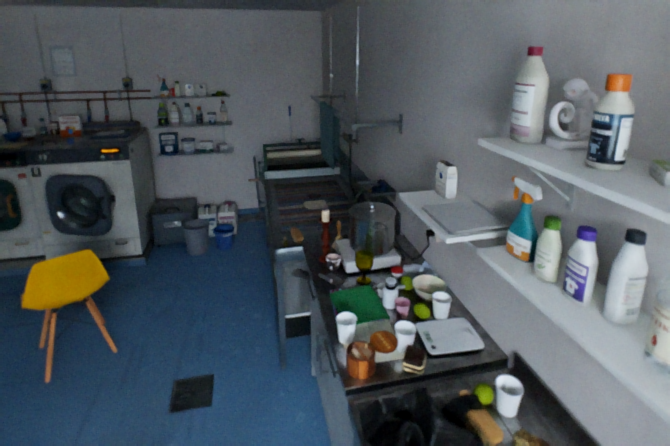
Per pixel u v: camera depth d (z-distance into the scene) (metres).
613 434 1.020
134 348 2.673
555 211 1.180
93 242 3.564
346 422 1.497
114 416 2.176
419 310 1.620
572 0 1.079
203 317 2.985
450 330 1.545
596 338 0.834
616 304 0.867
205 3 3.713
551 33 1.159
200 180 4.644
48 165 3.332
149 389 2.352
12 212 3.327
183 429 2.105
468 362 1.411
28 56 3.962
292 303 2.628
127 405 2.245
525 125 1.043
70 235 3.505
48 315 2.600
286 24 4.451
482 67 1.506
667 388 0.710
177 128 4.181
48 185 3.309
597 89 1.016
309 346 2.698
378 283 1.884
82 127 3.731
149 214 4.027
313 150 3.840
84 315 3.000
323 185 3.520
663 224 0.869
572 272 0.942
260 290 3.320
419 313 1.618
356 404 1.244
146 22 4.131
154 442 2.034
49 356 2.404
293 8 4.202
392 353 1.452
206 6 3.989
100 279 2.528
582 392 1.113
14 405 2.237
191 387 2.370
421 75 2.034
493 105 1.451
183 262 3.748
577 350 1.124
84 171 3.407
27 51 3.950
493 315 1.519
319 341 2.068
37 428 2.102
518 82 1.055
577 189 1.096
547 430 1.165
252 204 4.856
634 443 0.962
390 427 1.136
